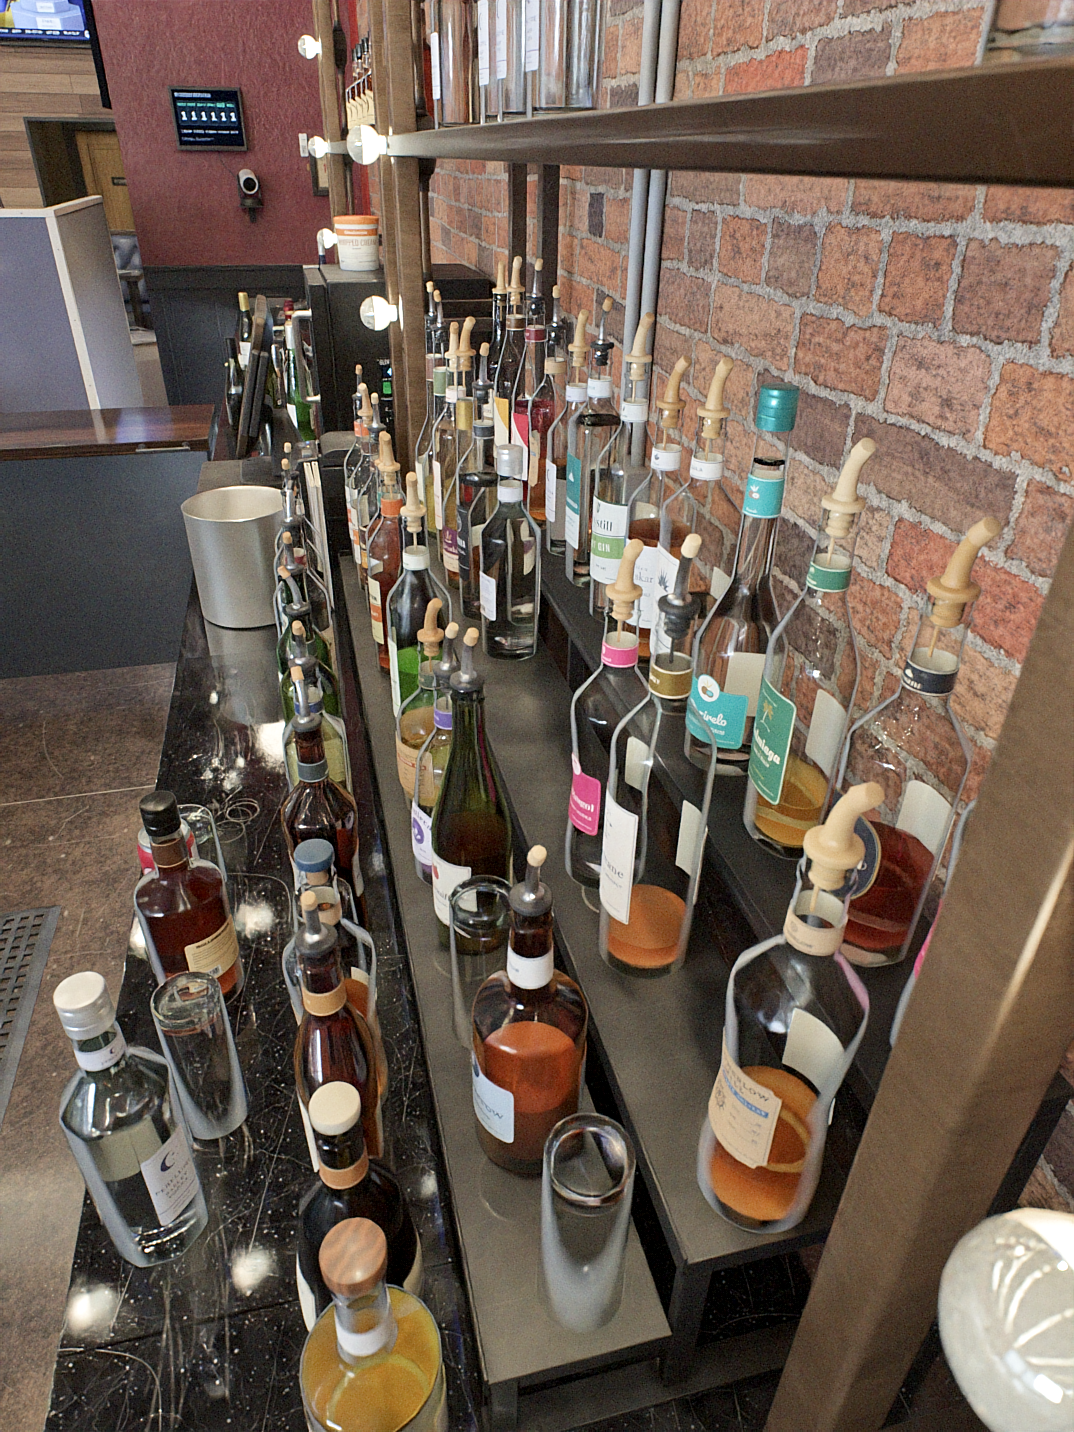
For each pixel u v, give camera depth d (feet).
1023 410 2.275
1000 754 0.966
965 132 0.875
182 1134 2.333
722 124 1.336
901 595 2.838
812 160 1.126
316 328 7.265
